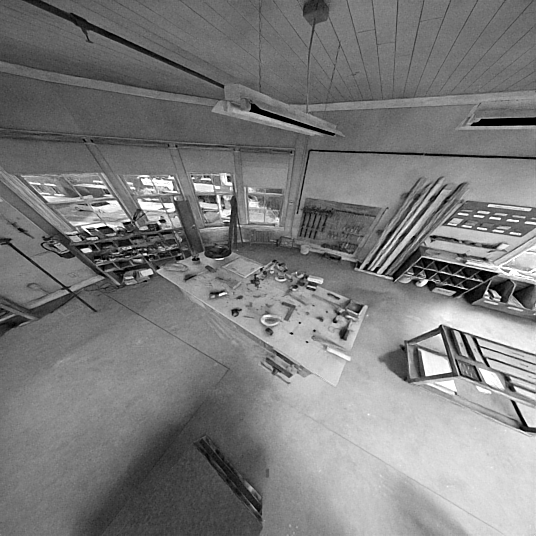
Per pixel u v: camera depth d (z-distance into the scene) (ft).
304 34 3.363
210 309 7.223
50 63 5.103
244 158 9.771
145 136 7.838
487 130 6.196
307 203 11.178
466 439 4.763
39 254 7.383
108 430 4.610
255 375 5.913
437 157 7.209
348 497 3.862
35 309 7.869
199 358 6.318
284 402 5.300
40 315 7.605
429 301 9.460
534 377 4.227
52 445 4.337
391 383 5.883
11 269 6.921
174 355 6.372
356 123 7.588
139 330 7.187
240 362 6.260
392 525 3.588
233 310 5.255
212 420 4.872
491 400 5.179
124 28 3.449
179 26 3.320
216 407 5.125
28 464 4.064
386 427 4.905
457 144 6.728
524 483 4.142
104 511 3.583
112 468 4.067
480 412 4.965
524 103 2.458
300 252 13.666
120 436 4.524
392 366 6.372
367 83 5.370
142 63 4.824
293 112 3.334
